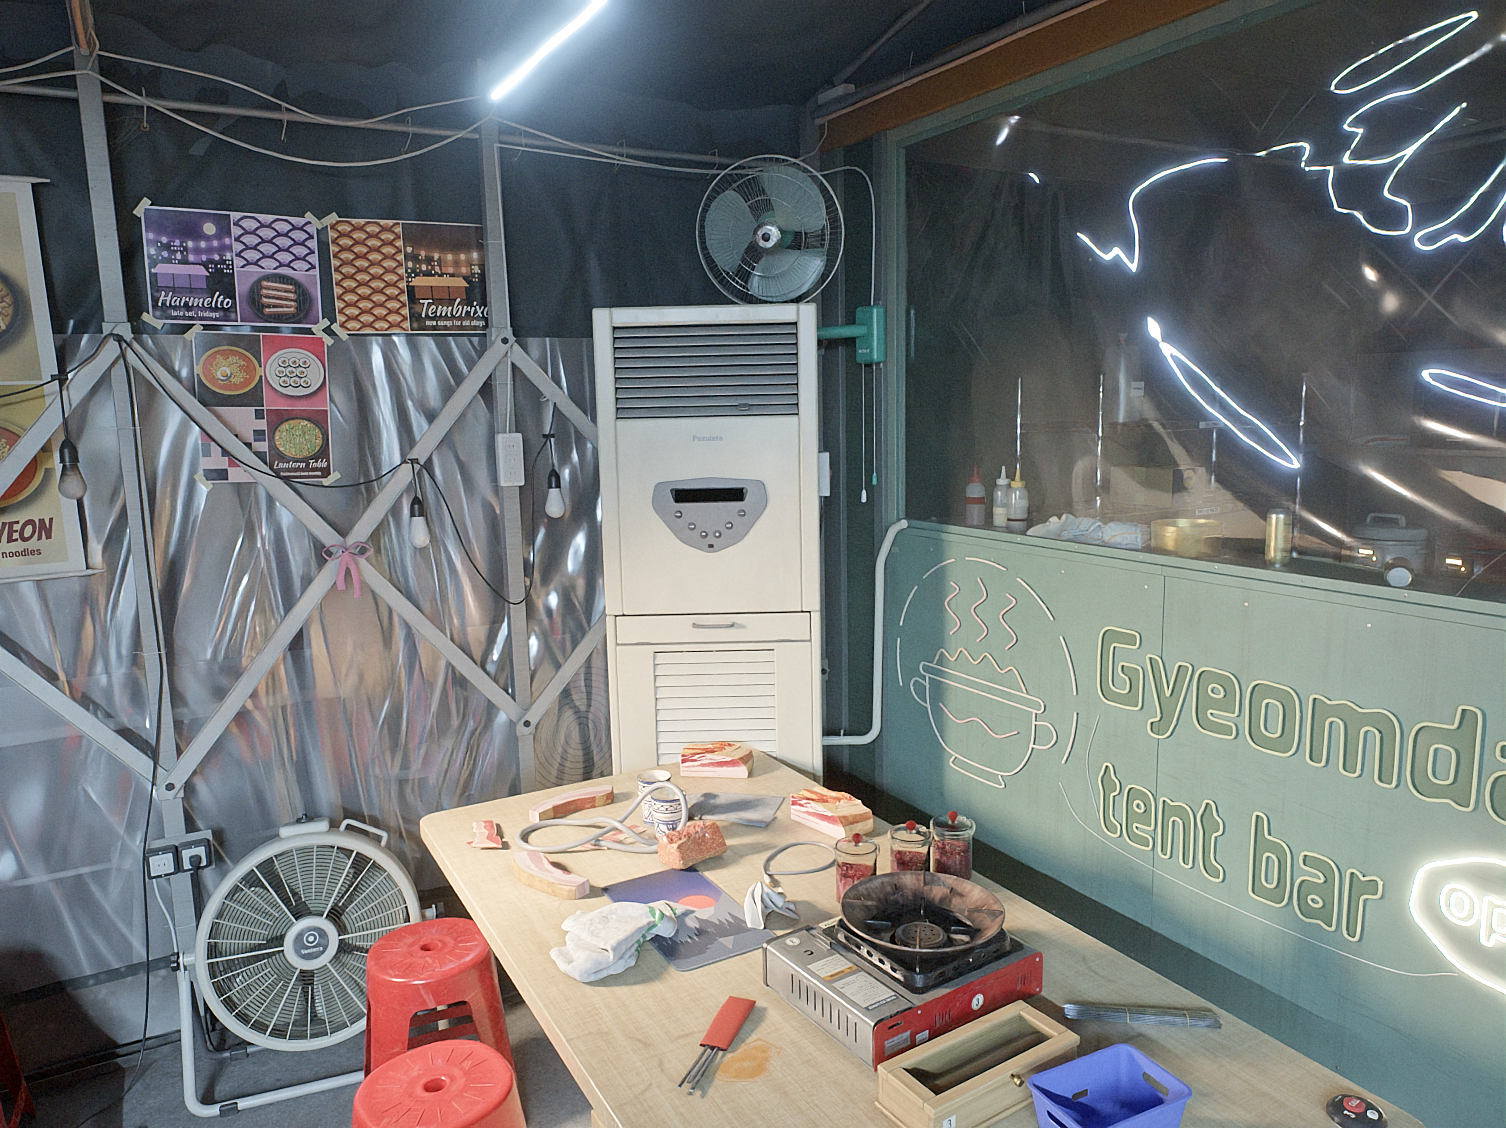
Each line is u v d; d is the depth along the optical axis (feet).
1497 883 6.320
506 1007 9.980
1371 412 16.535
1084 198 13.434
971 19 9.427
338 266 9.501
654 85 10.372
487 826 8.005
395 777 12.213
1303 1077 4.948
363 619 14.411
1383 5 7.443
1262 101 9.879
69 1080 8.991
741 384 10.008
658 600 9.676
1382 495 16.511
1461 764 6.432
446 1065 6.714
